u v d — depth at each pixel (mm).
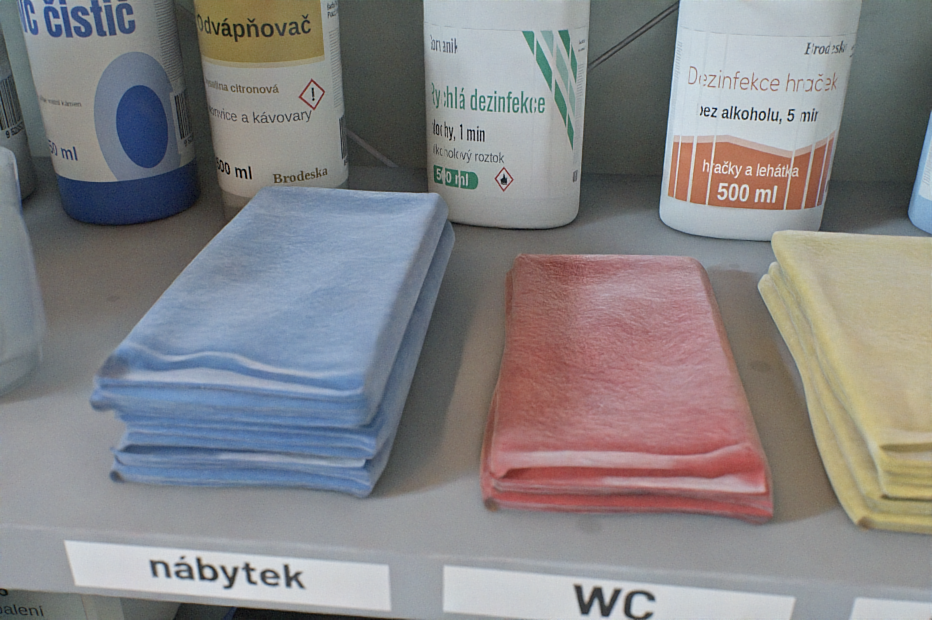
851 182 596
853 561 290
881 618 285
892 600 281
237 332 330
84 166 518
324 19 484
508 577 294
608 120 637
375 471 315
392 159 667
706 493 299
